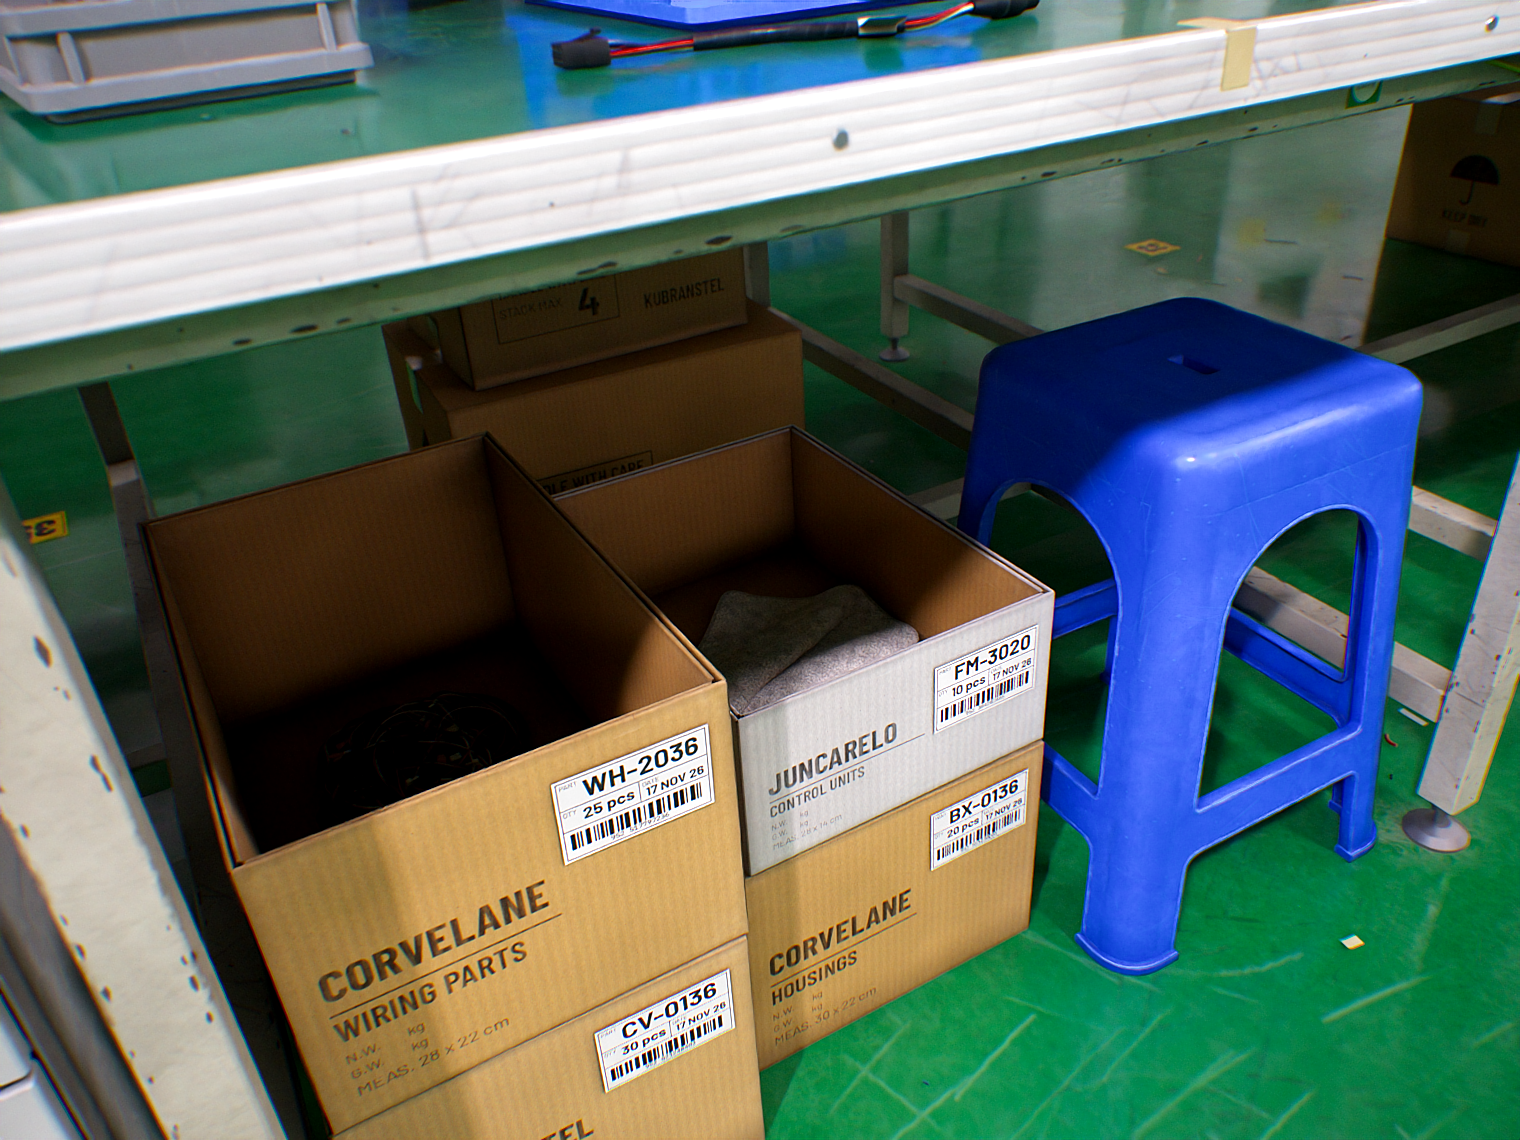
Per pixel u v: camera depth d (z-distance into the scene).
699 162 0.410
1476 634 1.064
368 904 0.645
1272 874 1.154
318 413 2.246
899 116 0.442
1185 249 2.846
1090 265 2.777
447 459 1.024
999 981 1.063
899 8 0.622
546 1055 0.773
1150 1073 0.977
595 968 0.758
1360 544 1.072
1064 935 1.103
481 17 0.680
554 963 0.737
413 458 1.008
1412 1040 0.992
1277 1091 0.958
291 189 0.349
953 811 0.971
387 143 0.386
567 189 0.391
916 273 2.789
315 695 1.061
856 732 0.872
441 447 1.018
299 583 1.004
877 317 2.546
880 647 1.098
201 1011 0.523
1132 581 0.930
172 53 0.453
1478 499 1.757
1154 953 1.059
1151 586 0.914
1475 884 1.132
